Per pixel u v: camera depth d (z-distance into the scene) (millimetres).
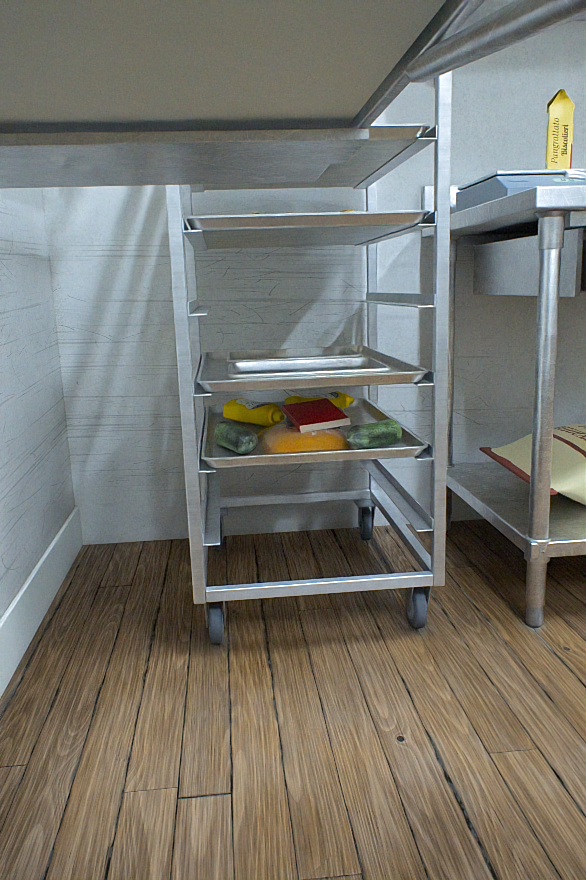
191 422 1353
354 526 2229
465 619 1598
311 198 2008
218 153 489
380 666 1414
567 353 2178
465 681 1351
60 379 2027
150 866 942
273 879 914
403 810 1026
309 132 457
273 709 1283
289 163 539
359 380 1379
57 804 1062
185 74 355
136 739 1210
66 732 1236
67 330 2019
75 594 1803
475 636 1520
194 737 1210
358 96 408
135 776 1118
